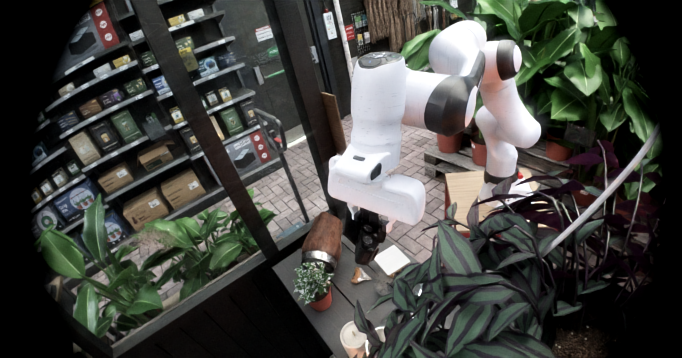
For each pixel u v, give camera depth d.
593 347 0.228
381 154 0.445
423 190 0.491
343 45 3.925
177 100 0.652
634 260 0.230
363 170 0.426
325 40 3.750
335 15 3.732
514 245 0.226
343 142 0.929
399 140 0.457
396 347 0.217
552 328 0.241
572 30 1.545
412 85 0.450
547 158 2.235
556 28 2.071
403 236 2.281
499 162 1.009
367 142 0.442
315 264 0.873
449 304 0.177
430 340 0.240
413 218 0.489
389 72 0.389
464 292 0.184
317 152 0.966
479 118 1.012
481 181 1.258
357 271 0.919
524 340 0.183
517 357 0.158
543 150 2.519
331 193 0.578
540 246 0.224
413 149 3.308
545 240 0.228
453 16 5.047
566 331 0.251
